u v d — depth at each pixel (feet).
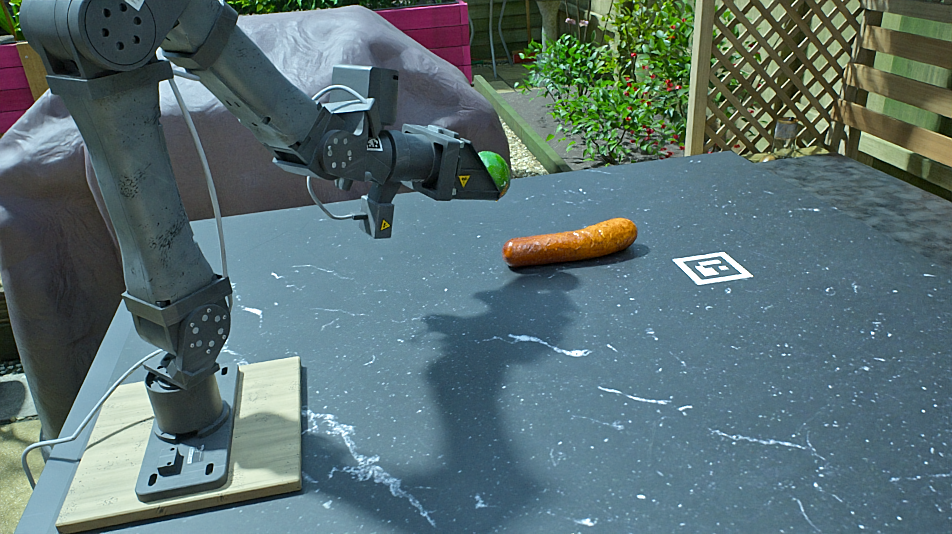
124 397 2.490
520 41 21.700
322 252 3.560
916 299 2.816
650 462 2.107
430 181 2.836
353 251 3.548
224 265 2.132
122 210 1.929
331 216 2.721
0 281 9.108
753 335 2.664
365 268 3.371
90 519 1.990
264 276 3.363
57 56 1.776
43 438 6.312
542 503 1.991
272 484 2.065
